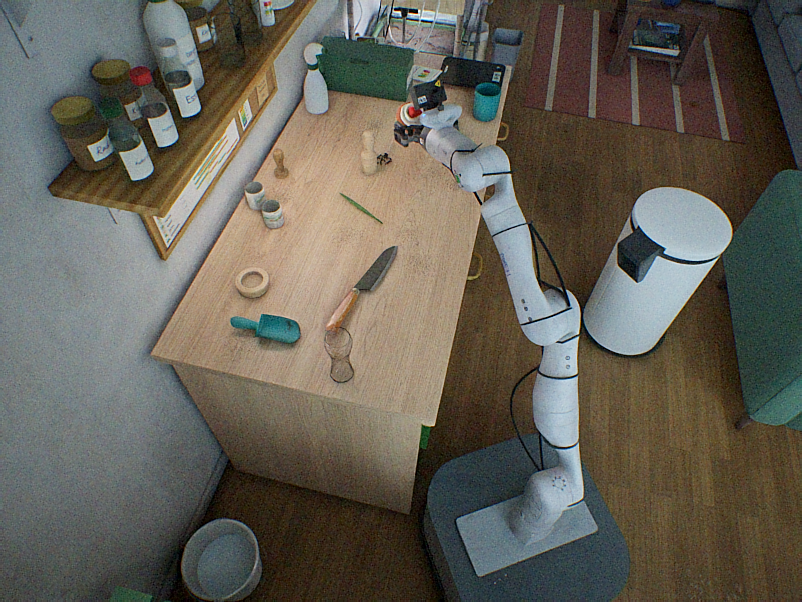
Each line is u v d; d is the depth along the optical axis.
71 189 0.870
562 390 1.104
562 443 1.144
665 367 2.111
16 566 0.972
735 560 1.700
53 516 1.047
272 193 1.552
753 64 3.440
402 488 1.579
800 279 1.661
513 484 1.531
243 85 1.048
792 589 1.652
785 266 1.755
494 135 1.730
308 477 1.709
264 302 1.327
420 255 1.426
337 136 1.710
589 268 2.399
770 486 1.842
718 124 3.041
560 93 3.178
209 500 1.766
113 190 0.870
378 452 1.403
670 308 1.883
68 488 1.076
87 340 1.047
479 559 1.404
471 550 1.417
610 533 1.458
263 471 1.774
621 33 3.138
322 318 1.303
